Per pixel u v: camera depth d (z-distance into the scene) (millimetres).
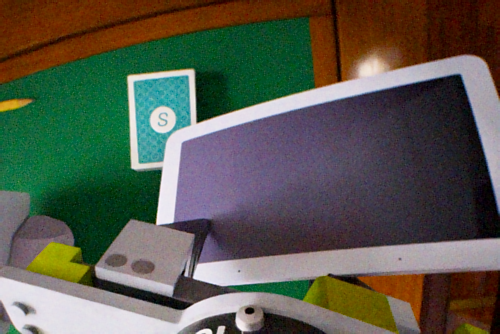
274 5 216
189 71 228
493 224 93
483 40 712
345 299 69
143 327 76
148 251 82
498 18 683
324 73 233
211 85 245
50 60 241
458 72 105
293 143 136
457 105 103
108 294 74
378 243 112
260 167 142
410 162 110
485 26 697
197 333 65
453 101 104
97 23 229
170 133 248
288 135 138
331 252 120
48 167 278
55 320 82
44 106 257
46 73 246
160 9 223
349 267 116
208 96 248
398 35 215
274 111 144
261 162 142
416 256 104
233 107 250
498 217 92
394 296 302
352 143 122
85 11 225
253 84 242
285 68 235
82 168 278
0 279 73
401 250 107
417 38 214
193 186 158
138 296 80
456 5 686
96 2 222
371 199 115
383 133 117
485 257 93
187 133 168
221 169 152
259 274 133
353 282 115
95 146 270
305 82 238
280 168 137
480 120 99
